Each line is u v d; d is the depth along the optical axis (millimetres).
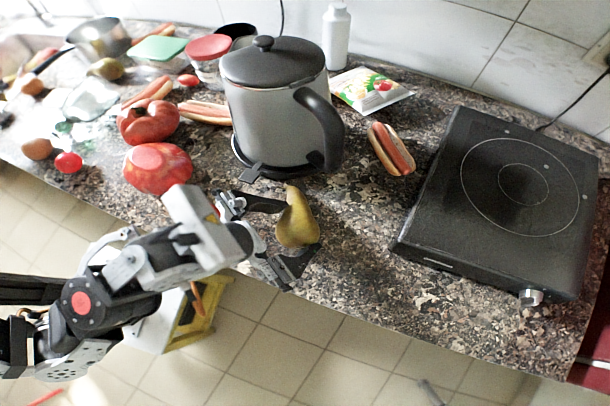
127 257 230
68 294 239
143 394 1073
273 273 330
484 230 388
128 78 589
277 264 336
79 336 233
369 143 513
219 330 1185
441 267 416
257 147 415
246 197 379
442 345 393
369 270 434
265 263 334
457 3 389
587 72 399
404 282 427
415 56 544
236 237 306
